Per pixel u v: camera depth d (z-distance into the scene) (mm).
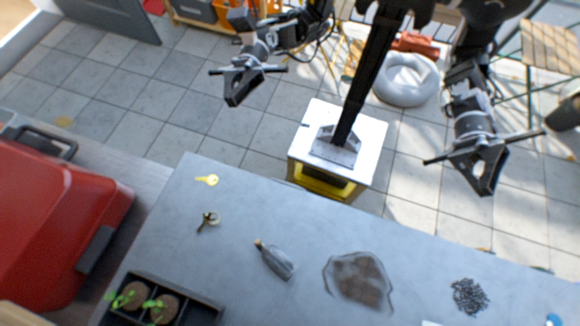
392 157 1571
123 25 1880
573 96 1543
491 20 445
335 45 1970
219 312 452
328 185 1340
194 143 1613
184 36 2007
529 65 1285
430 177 1517
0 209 463
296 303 501
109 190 566
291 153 1062
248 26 468
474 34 502
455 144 446
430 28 2128
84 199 516
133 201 687
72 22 2082
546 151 1588
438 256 536
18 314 257
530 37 1358
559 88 1793
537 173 1527
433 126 1664
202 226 546
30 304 467
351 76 1785
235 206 581
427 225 1401
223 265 529
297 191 595
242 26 468
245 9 448
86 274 570
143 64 1886
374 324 486
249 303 501
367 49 612
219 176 611
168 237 553
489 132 423
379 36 561
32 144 641
